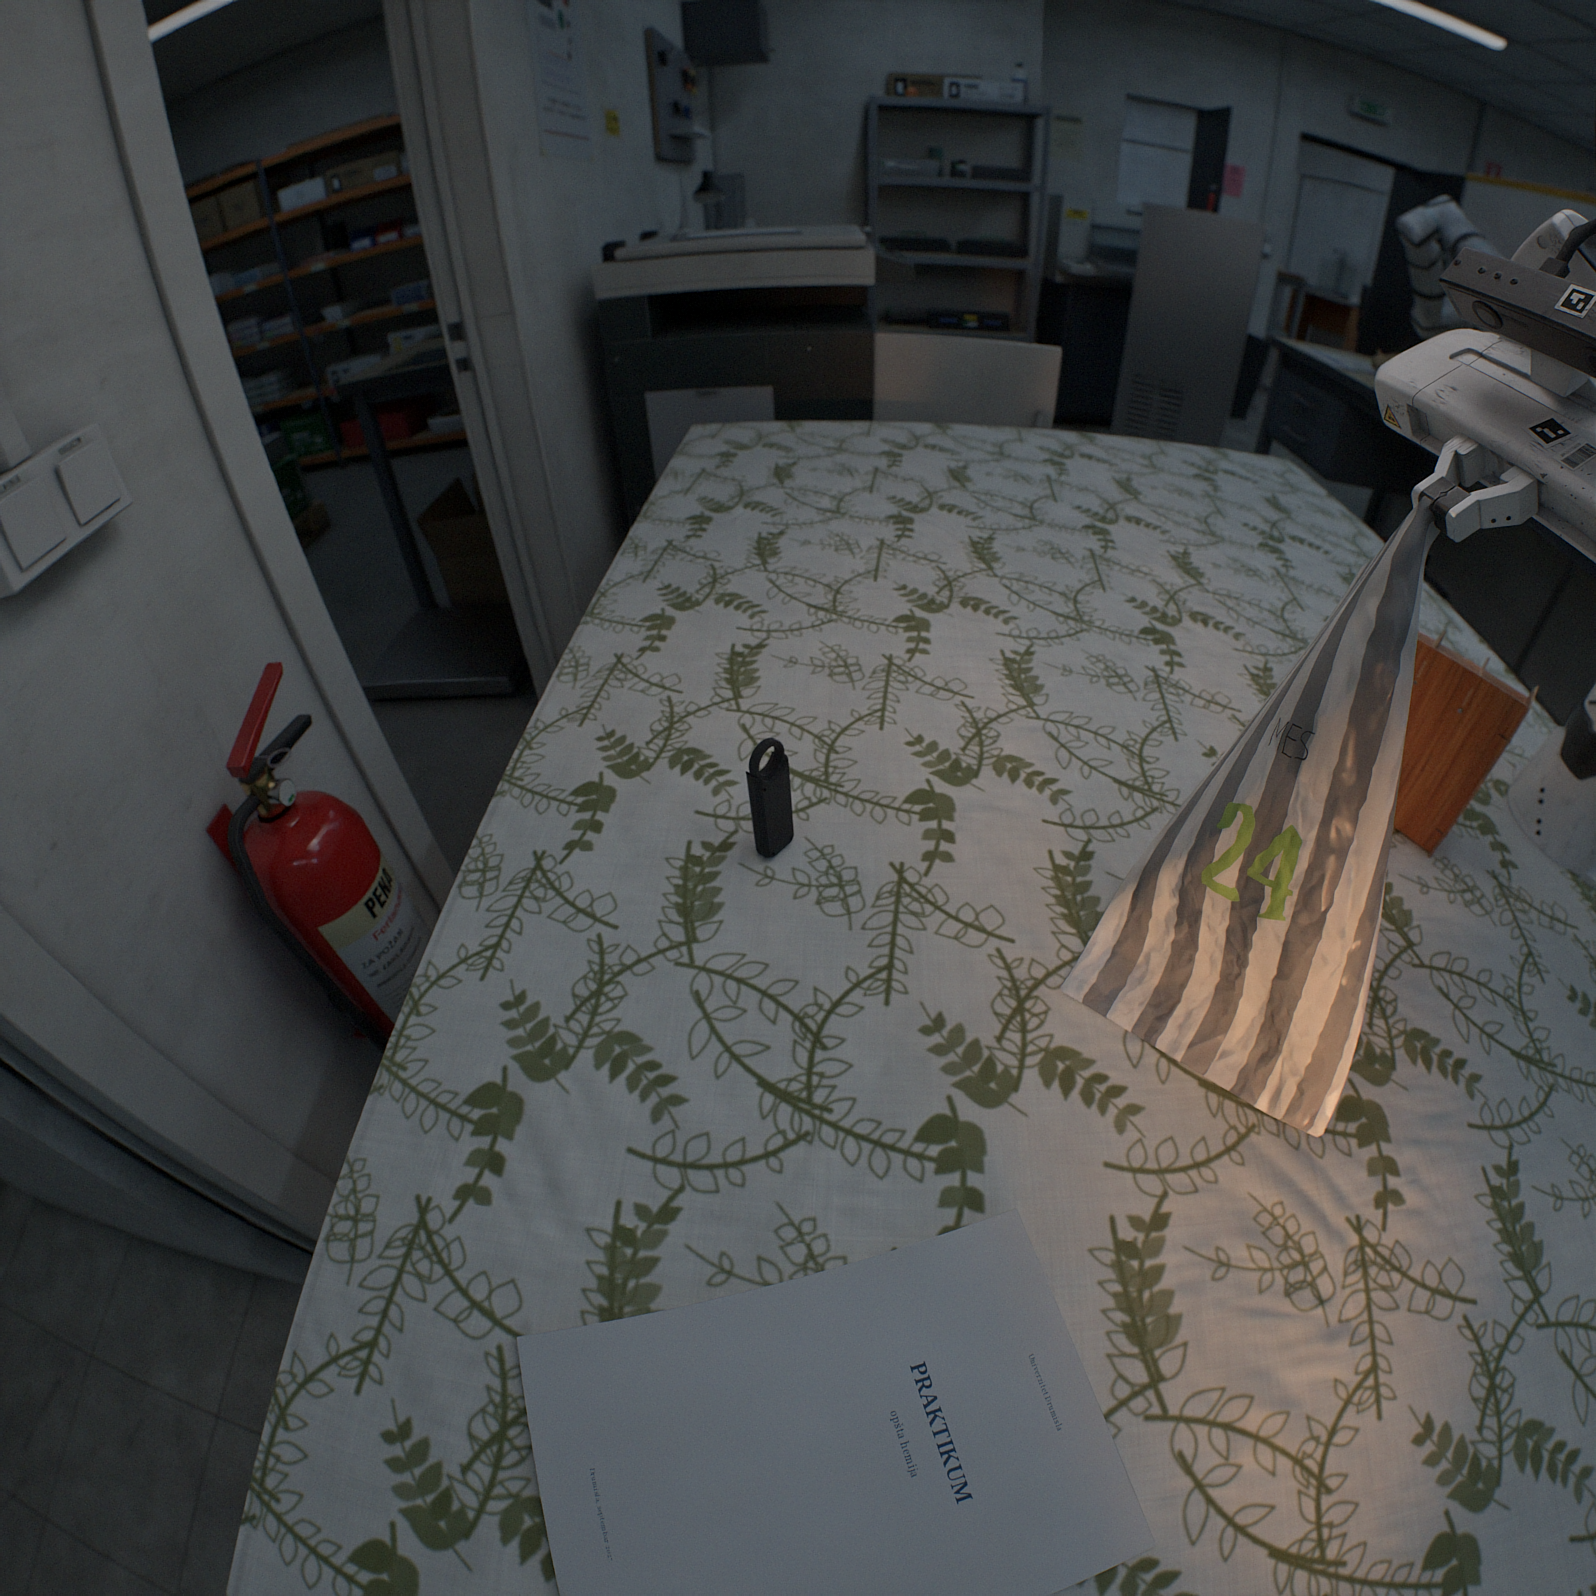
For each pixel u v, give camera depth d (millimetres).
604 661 833
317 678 835
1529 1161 374
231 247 3318
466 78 940
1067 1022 500
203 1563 650
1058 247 3198
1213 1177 412
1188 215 2263
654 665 822
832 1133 455
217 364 585
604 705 774
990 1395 328
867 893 590
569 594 1766
